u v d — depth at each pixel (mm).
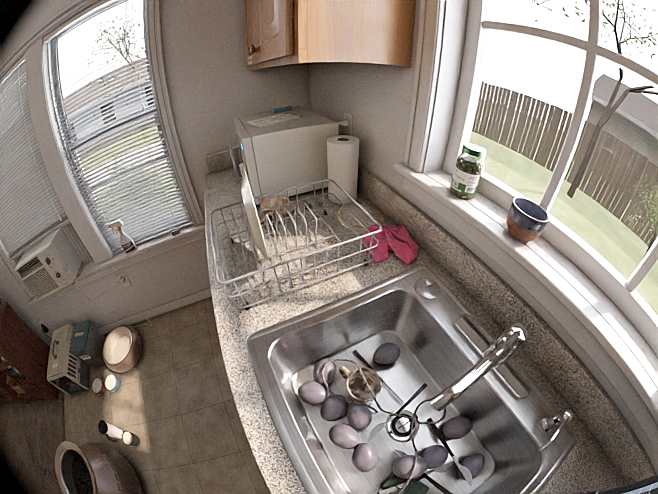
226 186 1008
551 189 399
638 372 185
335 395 517
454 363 506
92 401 830
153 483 616
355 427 473
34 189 512
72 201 718
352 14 373
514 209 410
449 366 525
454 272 629
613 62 161
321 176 920
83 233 843
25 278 545
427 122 545
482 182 559
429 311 557
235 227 782
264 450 322
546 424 315
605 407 248
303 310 555
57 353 754
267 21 445
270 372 437
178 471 730
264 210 728
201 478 741
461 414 510
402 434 489
